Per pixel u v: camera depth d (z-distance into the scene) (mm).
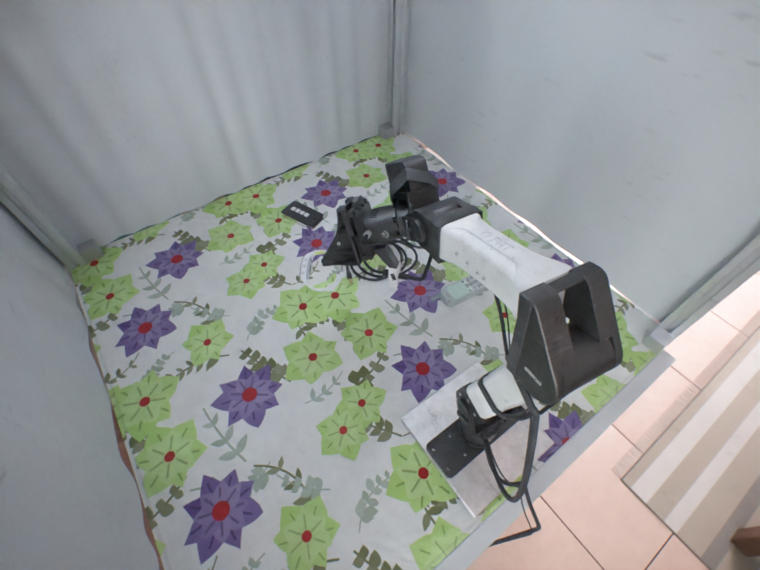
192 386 794
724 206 681
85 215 951
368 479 692
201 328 876
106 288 942
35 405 549
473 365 810
